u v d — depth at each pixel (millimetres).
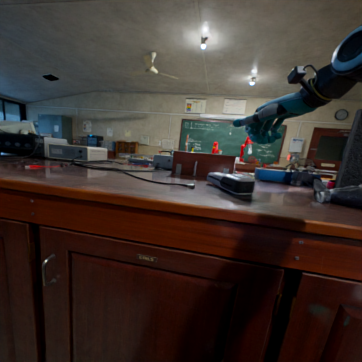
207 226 413
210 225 411
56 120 6460
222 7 2418
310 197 630
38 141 1123
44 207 485
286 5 2298
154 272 461
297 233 380
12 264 542
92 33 3235
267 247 397
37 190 469
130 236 454
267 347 465
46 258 514
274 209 425
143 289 473
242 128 5847
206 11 2510
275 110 436
